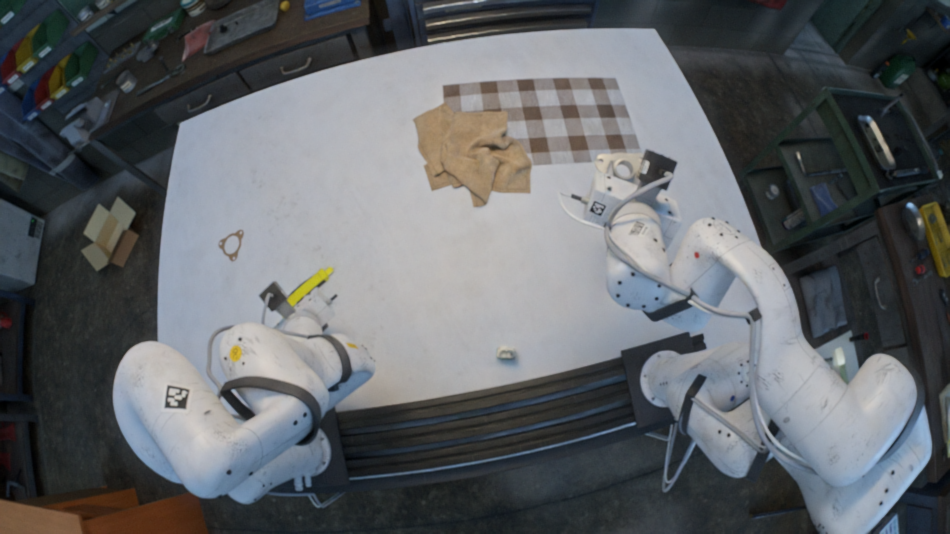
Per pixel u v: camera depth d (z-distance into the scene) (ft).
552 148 3.290
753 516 4.460
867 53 6.685
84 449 4.731
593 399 2.639
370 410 2.611
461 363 2.829
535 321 2.906
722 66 6.901
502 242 3.072
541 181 3.213
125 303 5.583
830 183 4.457
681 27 6.443
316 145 3.352
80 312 5.525
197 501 4.619
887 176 3.017
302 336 1.824
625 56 3.634
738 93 6.692
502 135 3.223
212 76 3.474
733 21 6.196
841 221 4.210
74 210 6.225
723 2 5.685
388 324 2.909
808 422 0.884
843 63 7.334
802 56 7.232
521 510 4.771
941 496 1.908
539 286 2.976
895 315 2.931
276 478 1.785
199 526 4.388
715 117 6.483
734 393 1.614
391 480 2.601
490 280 2.992
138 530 3.151
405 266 3.028
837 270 5.086
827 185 4.479
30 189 5.222
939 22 4.230
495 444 2.545
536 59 3.600
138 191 6.248
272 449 1.039
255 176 3.284
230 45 3.424
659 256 1.323
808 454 0.883
